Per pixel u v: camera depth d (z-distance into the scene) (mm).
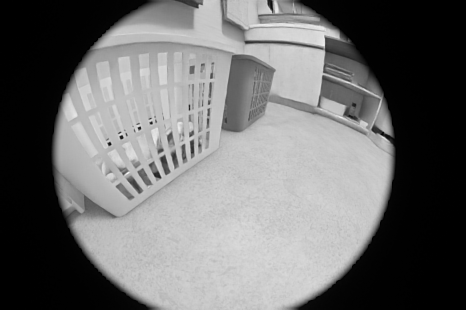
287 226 177
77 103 60
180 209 215
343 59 590
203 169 312
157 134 251
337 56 620
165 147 217
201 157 332
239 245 158
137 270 99
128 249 125
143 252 130
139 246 137
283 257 130
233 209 218
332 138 482
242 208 219
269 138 449
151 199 227
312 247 131
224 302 78
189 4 277
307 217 184
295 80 789
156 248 142
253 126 543
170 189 255
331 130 581
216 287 99
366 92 461
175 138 229
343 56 565
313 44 493
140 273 96
